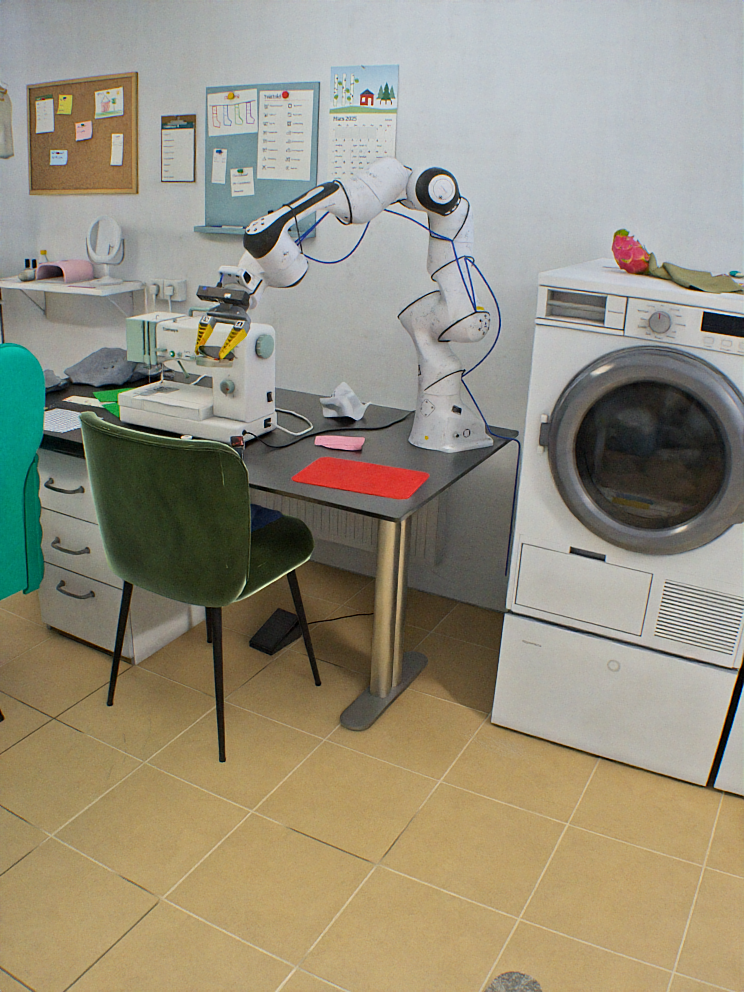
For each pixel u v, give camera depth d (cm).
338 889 173.7
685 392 174.4
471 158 244.4
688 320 171.3
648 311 174.7
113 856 178.3
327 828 191.2
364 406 246.1
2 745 210.9
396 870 179.6
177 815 192.4
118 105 296.4
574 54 219.8
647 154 220.3
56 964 149.3
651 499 195.0
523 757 217.9
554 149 232.0
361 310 278.7
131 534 199.8
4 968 146.8
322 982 150.7
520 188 240.6
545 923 165.6
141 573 204.1
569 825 193.9
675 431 211.1
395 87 247.0
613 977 152.1
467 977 152.7
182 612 266.8
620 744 212.1
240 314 192.7
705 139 211.5
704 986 148.9
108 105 298.6
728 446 172.7
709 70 204.6
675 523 185.0
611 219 231.2
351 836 189.1
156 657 255.7
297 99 262.6
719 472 177.2
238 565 195.4
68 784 199.3
